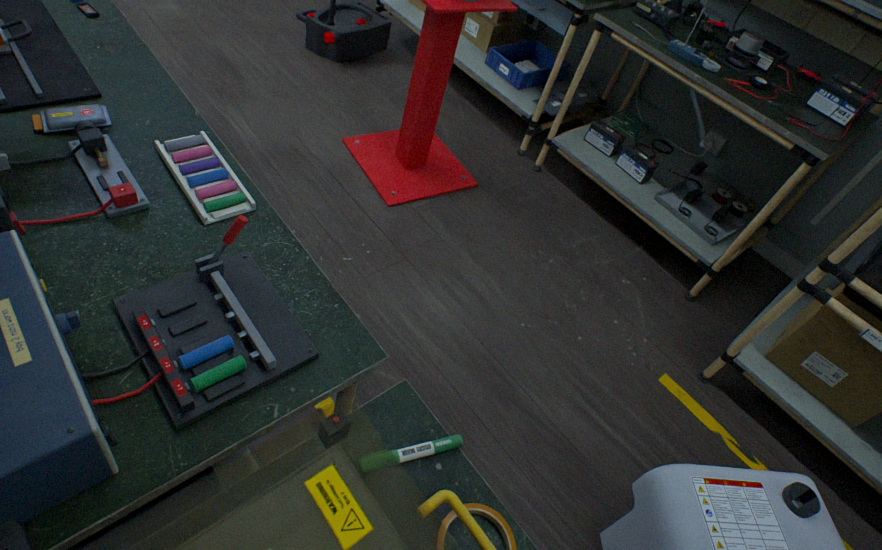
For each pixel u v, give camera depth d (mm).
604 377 1766
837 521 1595
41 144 902
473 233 2108
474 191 2296
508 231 2165
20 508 514
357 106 2541
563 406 1652
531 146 2652
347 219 2000
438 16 1818
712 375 1823
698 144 2518
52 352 551
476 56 2737
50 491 527
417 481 658
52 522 546
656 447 1628
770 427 1781
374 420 700
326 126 2374
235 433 648
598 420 1646
